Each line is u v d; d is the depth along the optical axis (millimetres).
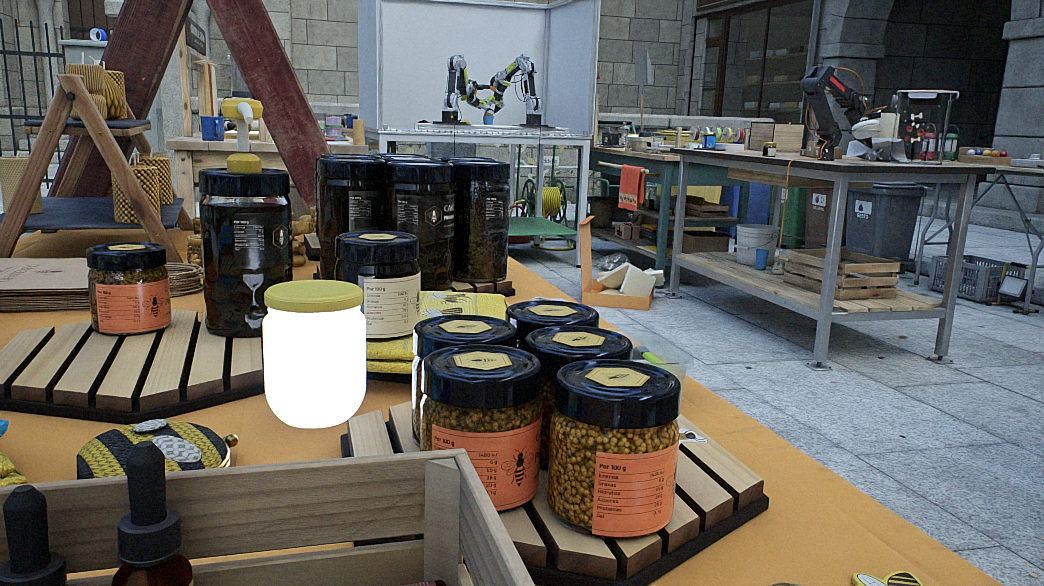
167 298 791
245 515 344
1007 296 4699
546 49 6090
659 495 424
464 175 1029
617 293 4532
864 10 10312
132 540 309
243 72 1557
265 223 756
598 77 6597
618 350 489
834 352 3669
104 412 612
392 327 699
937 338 3570
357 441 541
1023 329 4223
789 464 580
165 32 1507
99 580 335
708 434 630
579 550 414
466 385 428
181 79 3385
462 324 537
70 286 931
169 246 1152
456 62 5070
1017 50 7933
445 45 5892
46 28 7222
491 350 486
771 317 4291
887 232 5554
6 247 1099
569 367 454
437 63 5903
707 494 482
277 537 350
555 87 5972
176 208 1359
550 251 6158
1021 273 4844
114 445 509
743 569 442
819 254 3917
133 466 307
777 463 581
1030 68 7802
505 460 439
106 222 1174
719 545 465
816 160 3521
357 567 363
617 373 444
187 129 3433
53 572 306
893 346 3806
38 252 1280
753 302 4634
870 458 2509
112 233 1489
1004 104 8082
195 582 344
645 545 421
